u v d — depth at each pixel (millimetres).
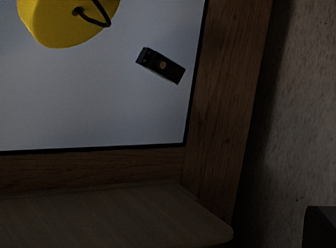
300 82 679
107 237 480
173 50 593
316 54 656
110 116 576
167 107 611
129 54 566
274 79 718
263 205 742
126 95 579
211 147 663
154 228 511
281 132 709
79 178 579
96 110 565
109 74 561
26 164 542
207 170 671
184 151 645
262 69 738
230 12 617
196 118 637
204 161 664
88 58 543
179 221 534
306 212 136
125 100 580
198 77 621
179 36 591
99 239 475
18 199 531
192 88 621
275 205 722
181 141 636
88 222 504
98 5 411
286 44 698
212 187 684
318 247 126
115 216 524
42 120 537
